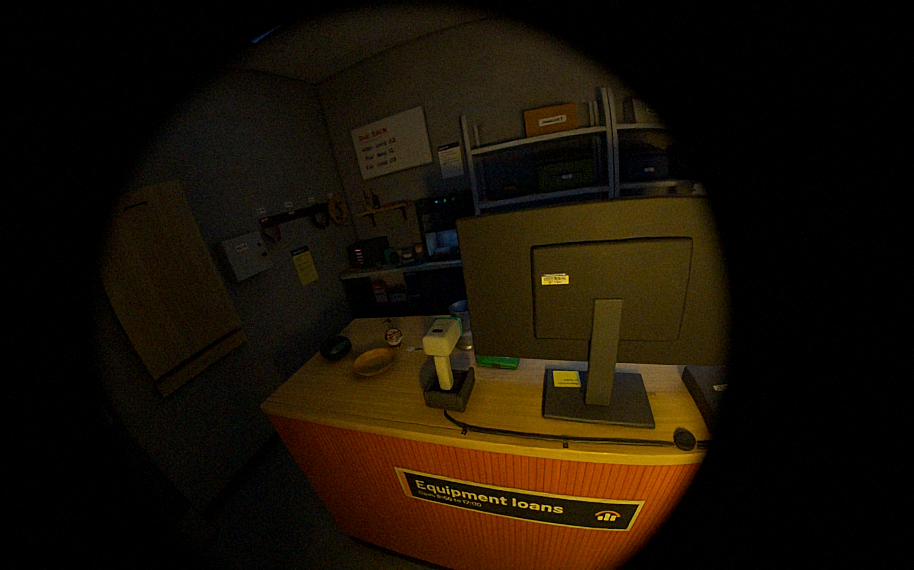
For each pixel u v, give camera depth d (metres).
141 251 1.190
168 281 1.317
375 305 2.819
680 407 0.506
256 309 1.899
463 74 1.979
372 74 2.190
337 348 0.994
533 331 0.571
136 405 1.201
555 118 1.595
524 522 0.677
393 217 2.769
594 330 0.498
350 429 0.732
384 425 0.679
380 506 0.918
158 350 1.263
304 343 2.301
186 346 1.395
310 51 1.767
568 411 0.574
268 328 1.986
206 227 1.571
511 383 0.711
